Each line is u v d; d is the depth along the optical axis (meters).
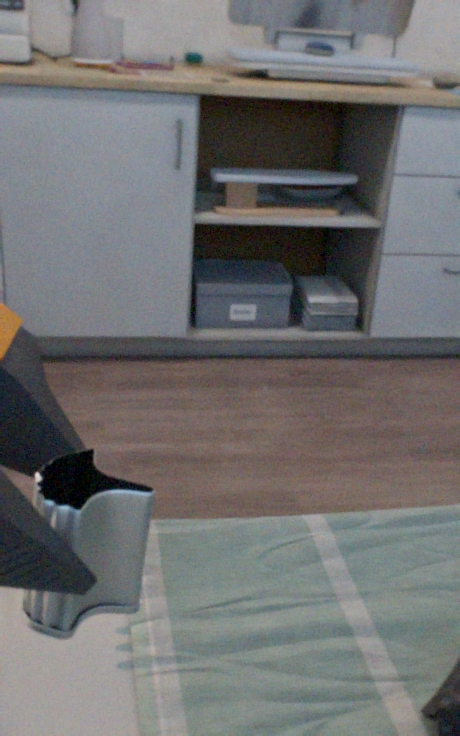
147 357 2.686
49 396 0.279
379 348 2.827
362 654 0.331
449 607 0.360
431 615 0.354
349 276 2.911
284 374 2.640
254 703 0.304
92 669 0.315
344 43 2.673
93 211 2.387
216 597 0.355
